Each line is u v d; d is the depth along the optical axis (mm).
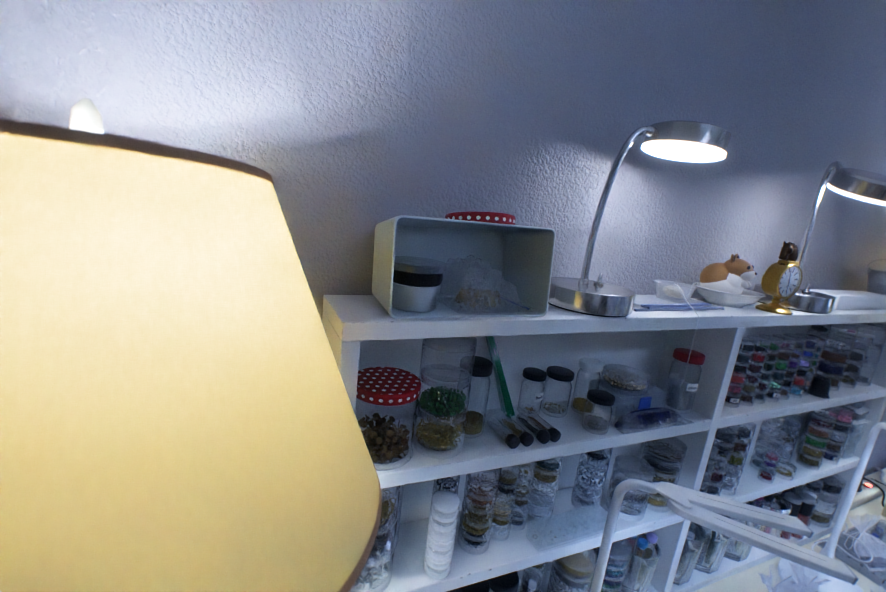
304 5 416
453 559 541
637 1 557
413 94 477
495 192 546
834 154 801
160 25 377
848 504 767
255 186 233
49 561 134
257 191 233
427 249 504
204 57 396
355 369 395
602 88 569
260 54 412
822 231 846
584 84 557
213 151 417
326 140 454
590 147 584
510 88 519
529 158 552
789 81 705
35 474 137
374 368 482
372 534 251
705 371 650
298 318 239
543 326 467
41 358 144
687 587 736
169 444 162
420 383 456
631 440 578
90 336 153
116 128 383
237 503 175
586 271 545
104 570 141
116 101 379
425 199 512
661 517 657
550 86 539
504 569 544
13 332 142
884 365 868
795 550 457
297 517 198
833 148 795
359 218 488
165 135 399
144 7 370
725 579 782
